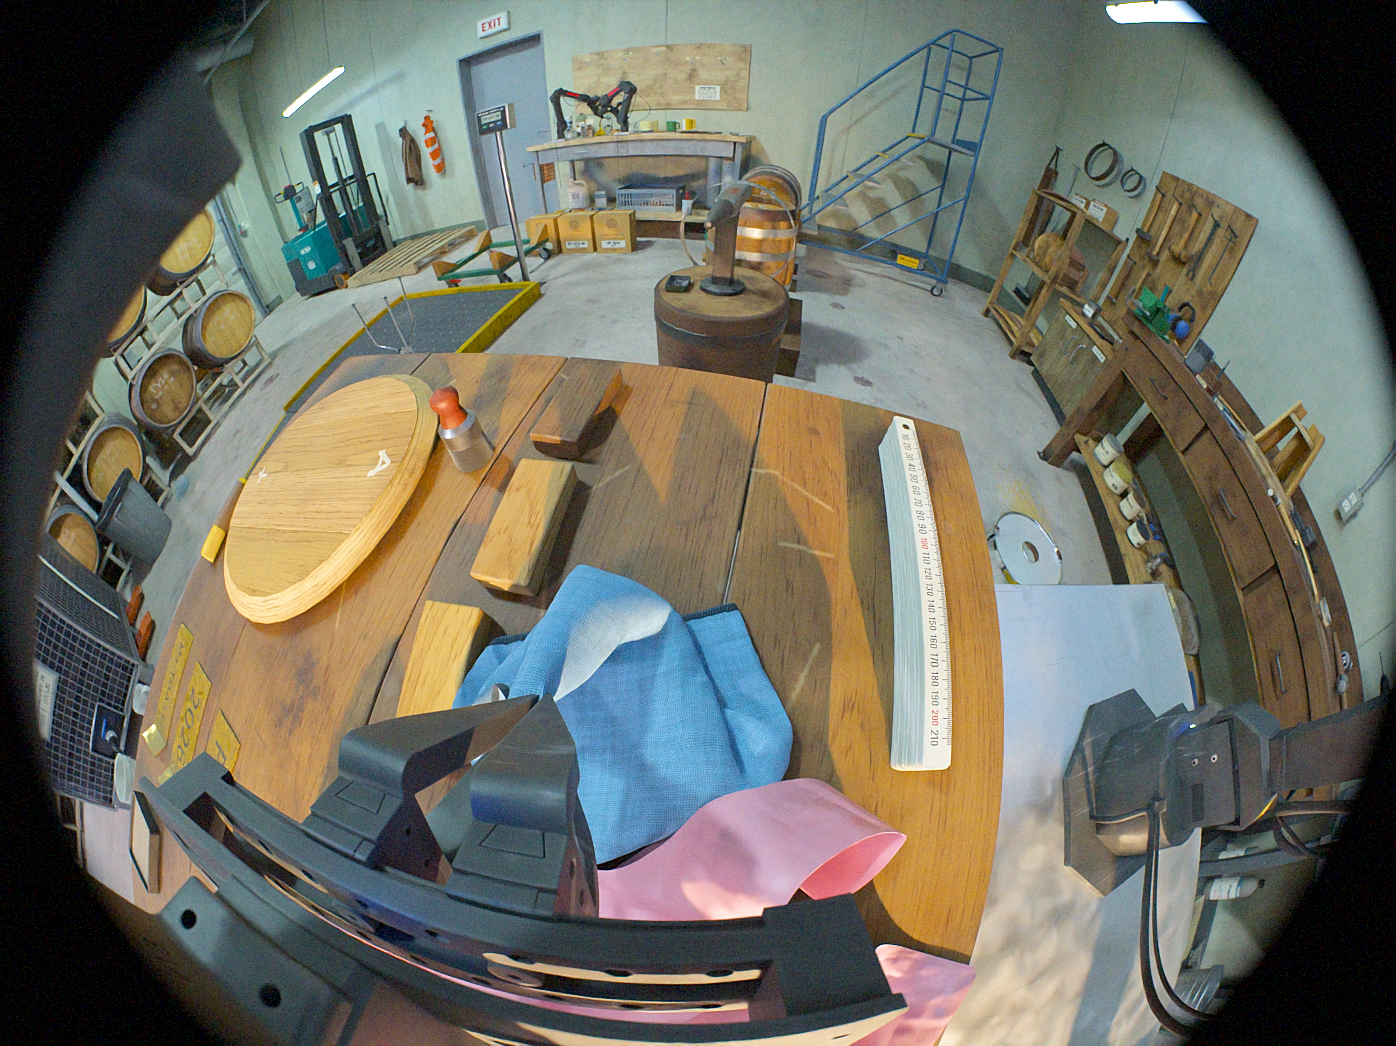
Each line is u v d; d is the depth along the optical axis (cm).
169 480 128.4
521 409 30.6
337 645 18.7
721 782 14.4
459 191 277.5
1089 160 98.0
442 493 25.7
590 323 185.9
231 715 13.8
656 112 211.9
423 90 167.1
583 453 27.9
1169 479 98.8
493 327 176.0
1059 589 30.4
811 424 30.3
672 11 128.2
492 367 34.3
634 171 262.0
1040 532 86.3
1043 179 152.9
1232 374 53.4
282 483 23.3
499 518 22.5
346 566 20.4
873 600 22.3
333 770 14.3
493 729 9.2
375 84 141.2
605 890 12.9
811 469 27.7
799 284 222.9
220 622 17.5
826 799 13.5
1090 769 19.4
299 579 18.7
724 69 171.6
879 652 20.5
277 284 290.7
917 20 94.5
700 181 263.8
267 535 20.3
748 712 18.4
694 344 87.4
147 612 68.0
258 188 171.9
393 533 23.6
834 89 170.1
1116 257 111.1
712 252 134.2
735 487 26.5
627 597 18.1
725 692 18.9
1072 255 136.1
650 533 24.4
